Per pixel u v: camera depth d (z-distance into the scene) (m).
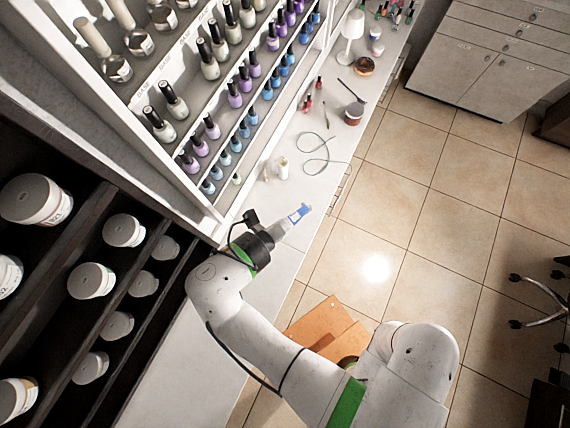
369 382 0.803
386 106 2.263
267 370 0.557
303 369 0.527
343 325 1.730
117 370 0.572
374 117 2.231
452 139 2.153
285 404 1.612
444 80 2.007
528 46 1.586
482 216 1.951
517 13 1.478
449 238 1.905
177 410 0.909
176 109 0.457
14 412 0.374
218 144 0.624
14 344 0.406
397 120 2.218
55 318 0.448
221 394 0.922
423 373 0.469
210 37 0.513
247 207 1.131
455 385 1.626
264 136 0.938
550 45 1.535
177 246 0.632
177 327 0.991
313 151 1.206
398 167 2.085
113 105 0.319
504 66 1.738
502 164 2.076
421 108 2.250
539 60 1.622
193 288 0.538
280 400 1.619
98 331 0.447
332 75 1.339
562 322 1.723
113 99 0.315
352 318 1.754
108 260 0.477
